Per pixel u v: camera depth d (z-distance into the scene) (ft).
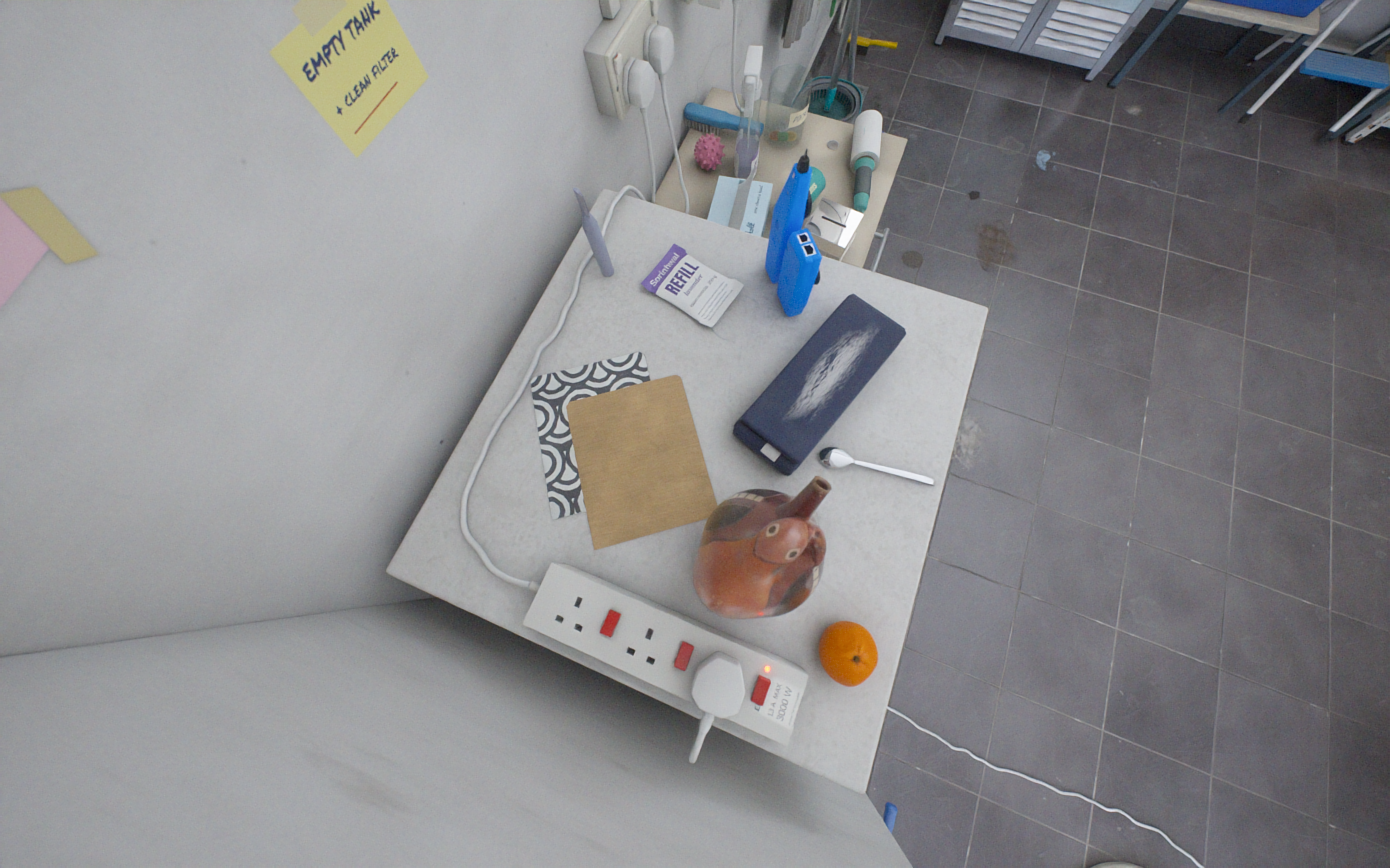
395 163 1.267
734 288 1.923
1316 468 4.858
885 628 1.548
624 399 1.806
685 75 2.787
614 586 1.553
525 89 1.618
